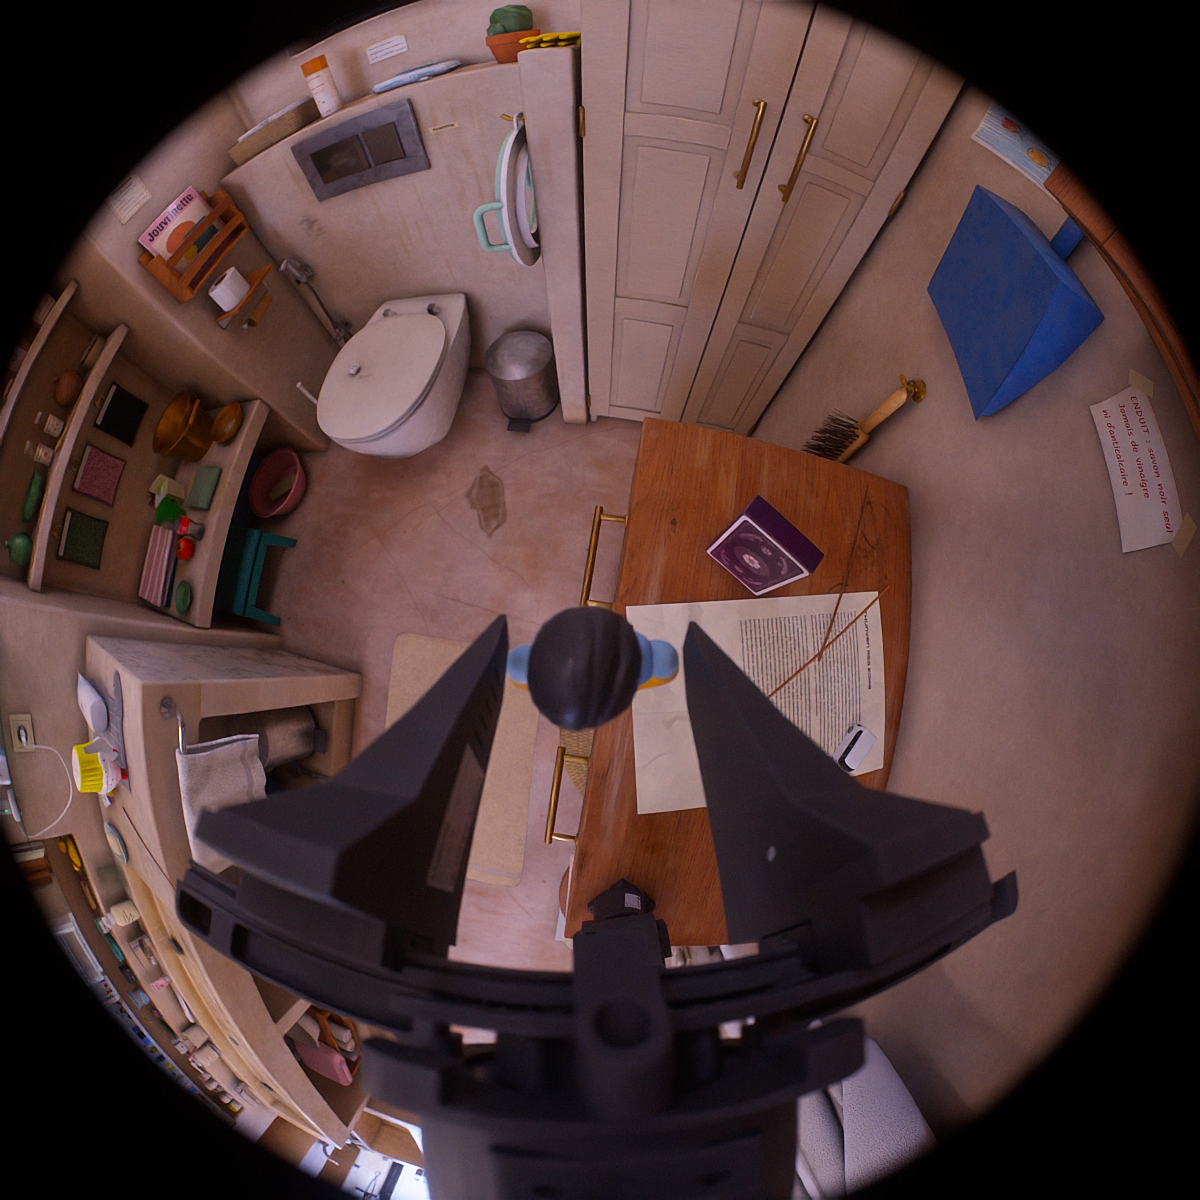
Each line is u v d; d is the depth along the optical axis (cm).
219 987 29.8
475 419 132.9
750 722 7.5
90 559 50.0
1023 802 18.2
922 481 40.4
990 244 13.6
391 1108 57.7
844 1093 11.1
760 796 6.8
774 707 7.9
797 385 82.9
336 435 85.4
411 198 56.6
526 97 23.9
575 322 83.0
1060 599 18.6
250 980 41.9
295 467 130.8
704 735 9.4
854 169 26.6
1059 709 17.1
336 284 83.2
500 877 114.7
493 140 42.6
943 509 36.4
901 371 42.5
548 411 130.8
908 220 29.1
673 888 38.0
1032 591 22.3
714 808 8.8
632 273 65.0
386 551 127.4
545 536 128.2
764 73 13.8
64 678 27.9
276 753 86.1
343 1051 75.1
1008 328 17.2
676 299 71.1
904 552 42.5
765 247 50.7
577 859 38.5
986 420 27.2
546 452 131.5
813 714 40.2
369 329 88.7
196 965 30.7
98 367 26.7
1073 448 15.5
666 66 16.6
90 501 46.4
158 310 33.7
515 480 130.3
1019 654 23.3
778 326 71.6
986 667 27.6
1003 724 23.7
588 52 14.6
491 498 129.5
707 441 43.6
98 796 32.0
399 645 123.0
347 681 113.1
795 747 6.9
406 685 121.9
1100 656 13.3
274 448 126.4
